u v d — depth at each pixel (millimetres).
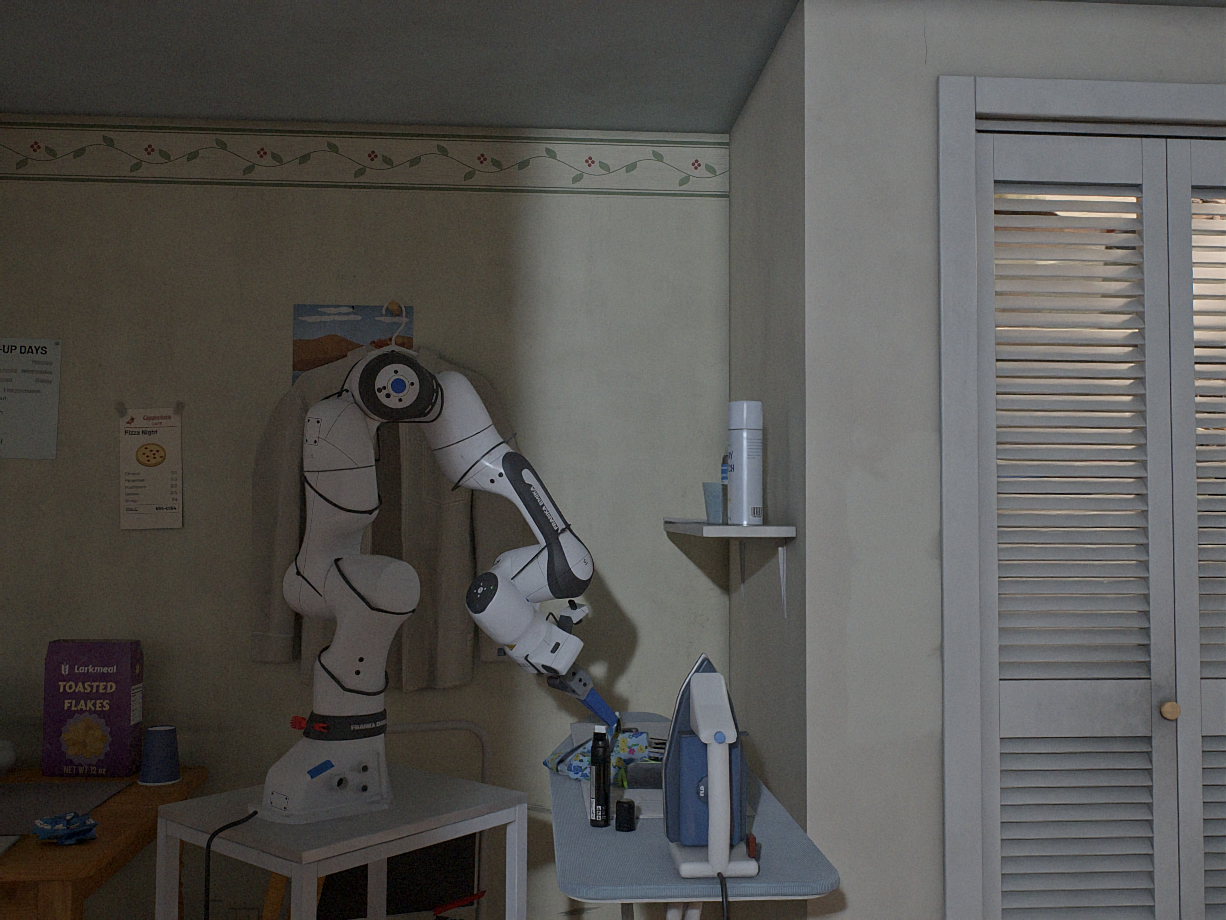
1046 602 2064
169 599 2678
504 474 1853
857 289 2031
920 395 2031
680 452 2781
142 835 2337
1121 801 2048
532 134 2790
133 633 2668
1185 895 2047
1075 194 2094
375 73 2444
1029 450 2077
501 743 2718
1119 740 2066
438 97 2584
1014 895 2040
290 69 2424
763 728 2352
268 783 1753
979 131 2111
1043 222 2093
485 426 1873
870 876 1985
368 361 1797
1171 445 2087
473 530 2712
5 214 2691
